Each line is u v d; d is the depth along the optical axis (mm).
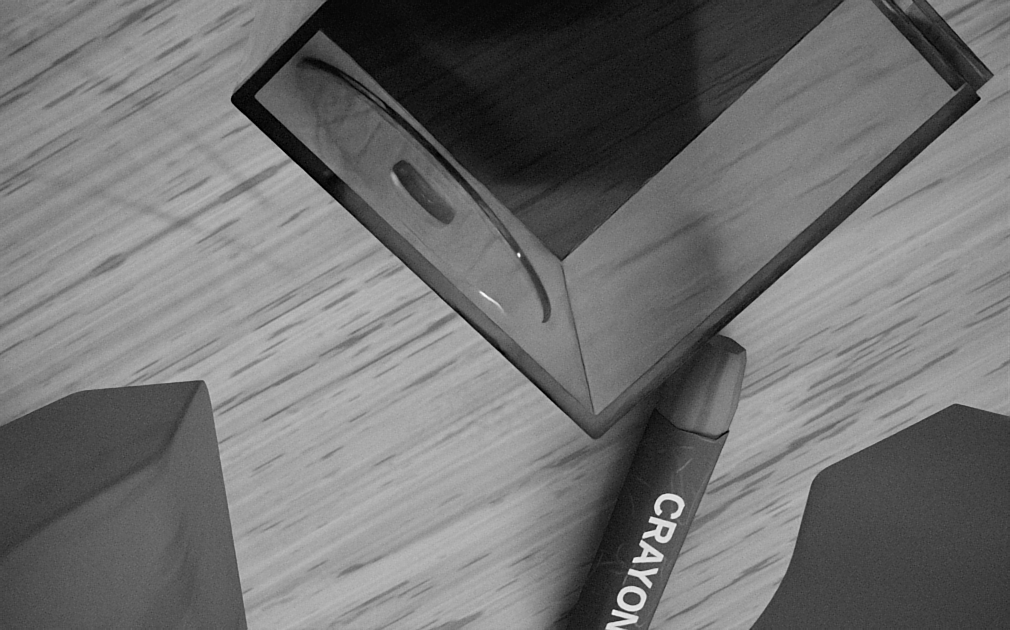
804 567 128
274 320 376
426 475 390
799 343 383
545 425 387
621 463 391
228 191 367
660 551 383
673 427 374
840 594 125
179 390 176
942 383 387
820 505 139
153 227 369
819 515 137
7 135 361
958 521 137
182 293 374
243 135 363
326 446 387
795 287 379
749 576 401
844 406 388
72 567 146
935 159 370
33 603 142
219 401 382
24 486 151
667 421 376
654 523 380
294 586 398
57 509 145
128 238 369
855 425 390
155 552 157
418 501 392
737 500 395
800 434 390
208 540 176
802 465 393
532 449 389
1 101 359
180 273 372
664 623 404
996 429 158
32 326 375
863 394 387
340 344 379
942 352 385
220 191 367
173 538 160
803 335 382
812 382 386
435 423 386
